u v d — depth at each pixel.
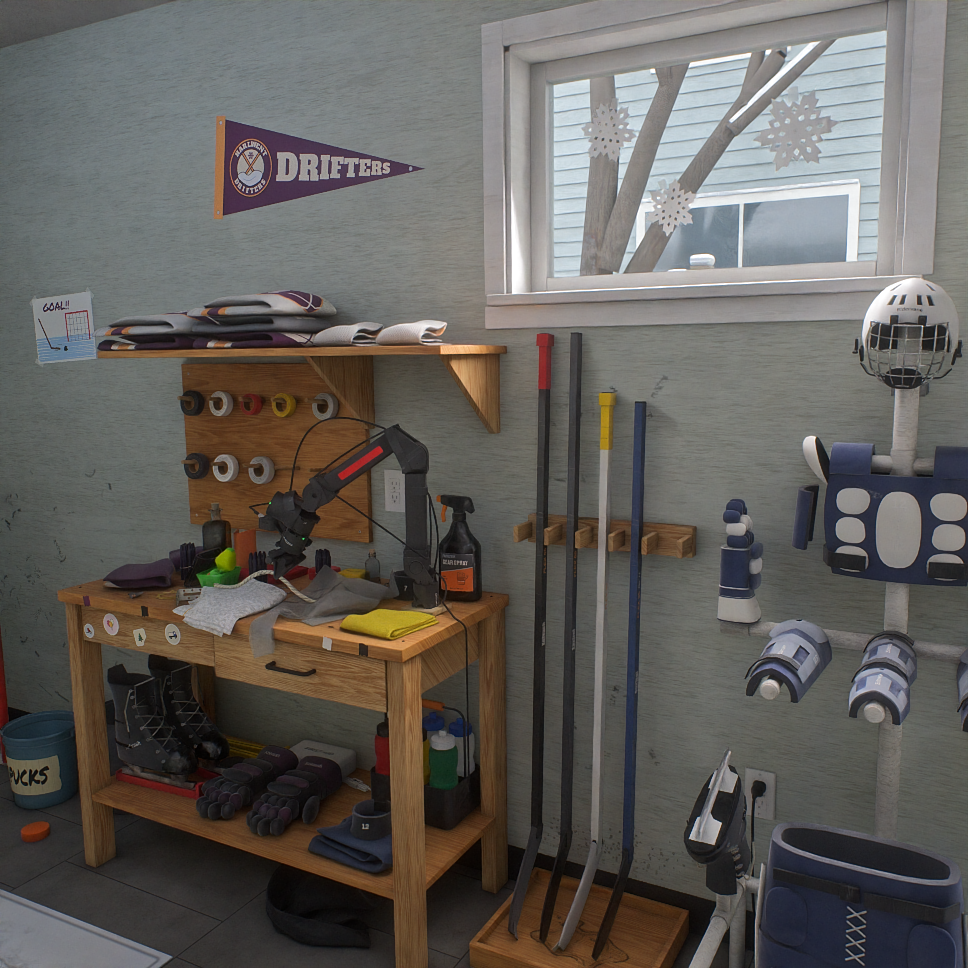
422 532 2.154
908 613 1.904
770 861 1.455
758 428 2.003
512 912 2.166
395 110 2.338
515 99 2.206
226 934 2.247
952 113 1.753
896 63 1.879
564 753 2.231
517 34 2.141
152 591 2.424
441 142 2.286
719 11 1.932
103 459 3.039
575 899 2.130
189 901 2.385
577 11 2.066
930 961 1.330
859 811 2.003
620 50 2.148
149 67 2.721
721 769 1.788
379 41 2.335
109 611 2.402
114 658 3.141
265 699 2.822
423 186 2.327
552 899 2.185
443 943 2.202
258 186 2.579
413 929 2.039
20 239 3.099
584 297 2.120
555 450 2.244
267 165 2.555
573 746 2.324
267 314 2.280
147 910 2.348
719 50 2.042
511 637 2.371
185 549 2.524
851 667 1.972
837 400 1.917
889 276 1.810
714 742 2.143
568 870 2.374
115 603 2.341
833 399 1.921
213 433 2.755
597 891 2.324
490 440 2.327
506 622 2.373
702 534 2.093
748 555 1.878
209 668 2.887
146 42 2.714
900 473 1.717
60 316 3.048
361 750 2.663
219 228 2.670
